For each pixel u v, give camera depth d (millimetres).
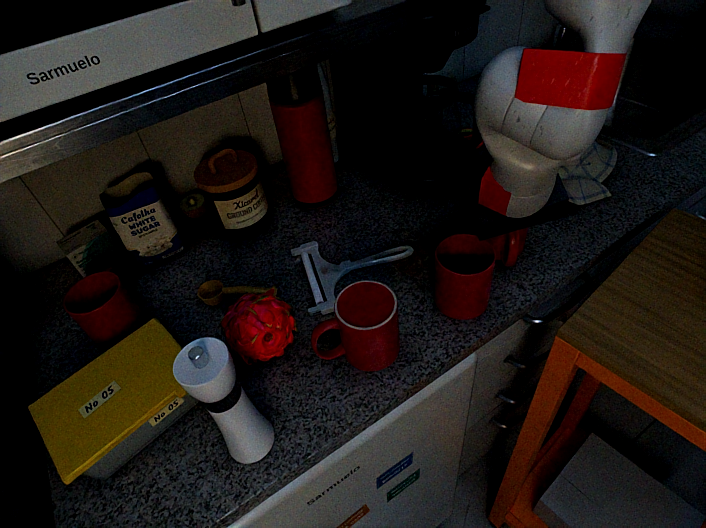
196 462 547
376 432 611
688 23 1286
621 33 306
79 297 666
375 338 555
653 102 1288
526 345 894
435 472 891
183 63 457
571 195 767
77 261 743
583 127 333
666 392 526
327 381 606
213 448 558
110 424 523
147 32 392
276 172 977
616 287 640
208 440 566
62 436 519
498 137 413
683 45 1186
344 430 555
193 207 858
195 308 725
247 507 519
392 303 566
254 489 518
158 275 790
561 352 623
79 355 684
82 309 672
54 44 360
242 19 430
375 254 751
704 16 1166
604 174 825
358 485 685
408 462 757
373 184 906
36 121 398
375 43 805
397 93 901
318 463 584
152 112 433
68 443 512
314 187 834
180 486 529
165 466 548
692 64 1170
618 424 1387
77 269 749
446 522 1253
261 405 592
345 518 739
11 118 372
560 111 333
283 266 770
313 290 708
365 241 791
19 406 603
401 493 840
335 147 955
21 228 781
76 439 515
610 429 1379
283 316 607
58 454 504
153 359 582
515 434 1401
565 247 728
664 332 581
